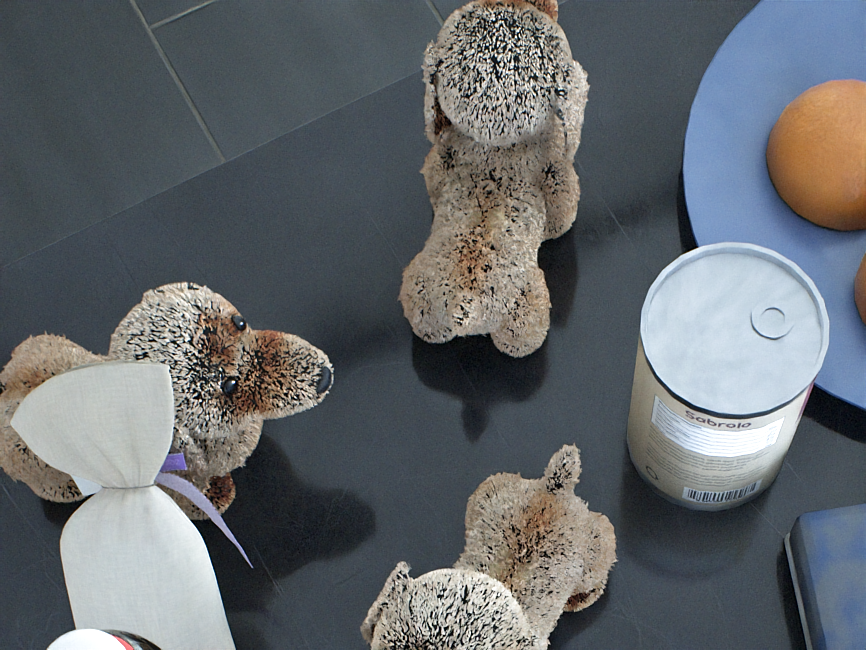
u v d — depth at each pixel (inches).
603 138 30.56
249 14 72.50
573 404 29.05
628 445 28.73
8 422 26.67
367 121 30.60
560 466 26.08
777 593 28.11
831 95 29.06
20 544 28.20
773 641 27.87
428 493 28.55
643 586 28.12
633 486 28.63
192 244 29.85
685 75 30.96
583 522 26.26
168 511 24.47
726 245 25.11
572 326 29.47
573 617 27.95
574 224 30.05
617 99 30.79
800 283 25.12
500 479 26.73
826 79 30.61
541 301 27.78
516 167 27.90
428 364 29.23
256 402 24.86
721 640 27.87
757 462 26.66
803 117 29.11
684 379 24.65
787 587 28.14
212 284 29.63
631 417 27.70
